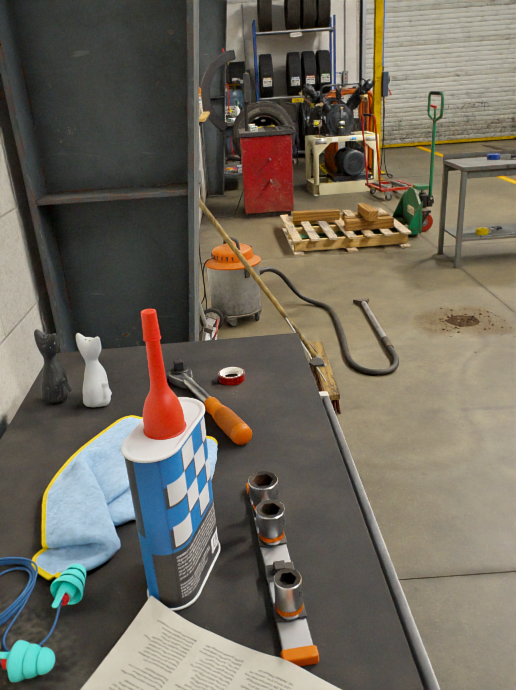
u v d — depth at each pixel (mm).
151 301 1394
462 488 2206
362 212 5370
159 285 1379
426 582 1816
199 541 554
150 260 1354
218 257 3633
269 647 505
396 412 2721
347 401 2839
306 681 470
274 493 630
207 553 577
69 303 1387
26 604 564
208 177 7993
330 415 1015
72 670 497
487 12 10697
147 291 1384
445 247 5110
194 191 1213
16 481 744
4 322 1114
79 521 636
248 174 6443
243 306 3706
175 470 494
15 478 750
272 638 513
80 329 1417
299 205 7137
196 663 493
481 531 1998
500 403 2734
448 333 3479
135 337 1430
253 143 6315
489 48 10937
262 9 9908
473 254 4872
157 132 1243
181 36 1172
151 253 1347
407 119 11393
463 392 2847
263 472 648
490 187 7395
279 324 3771
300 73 10317
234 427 777
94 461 745
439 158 9943
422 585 1807
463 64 11032
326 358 3038
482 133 11547
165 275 1369
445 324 3601
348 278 4516
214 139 7799
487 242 5167
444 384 2929
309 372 963
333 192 7642
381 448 2471
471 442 2469
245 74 6060
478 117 11418
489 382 2919
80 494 678
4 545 640
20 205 1237
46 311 1350
